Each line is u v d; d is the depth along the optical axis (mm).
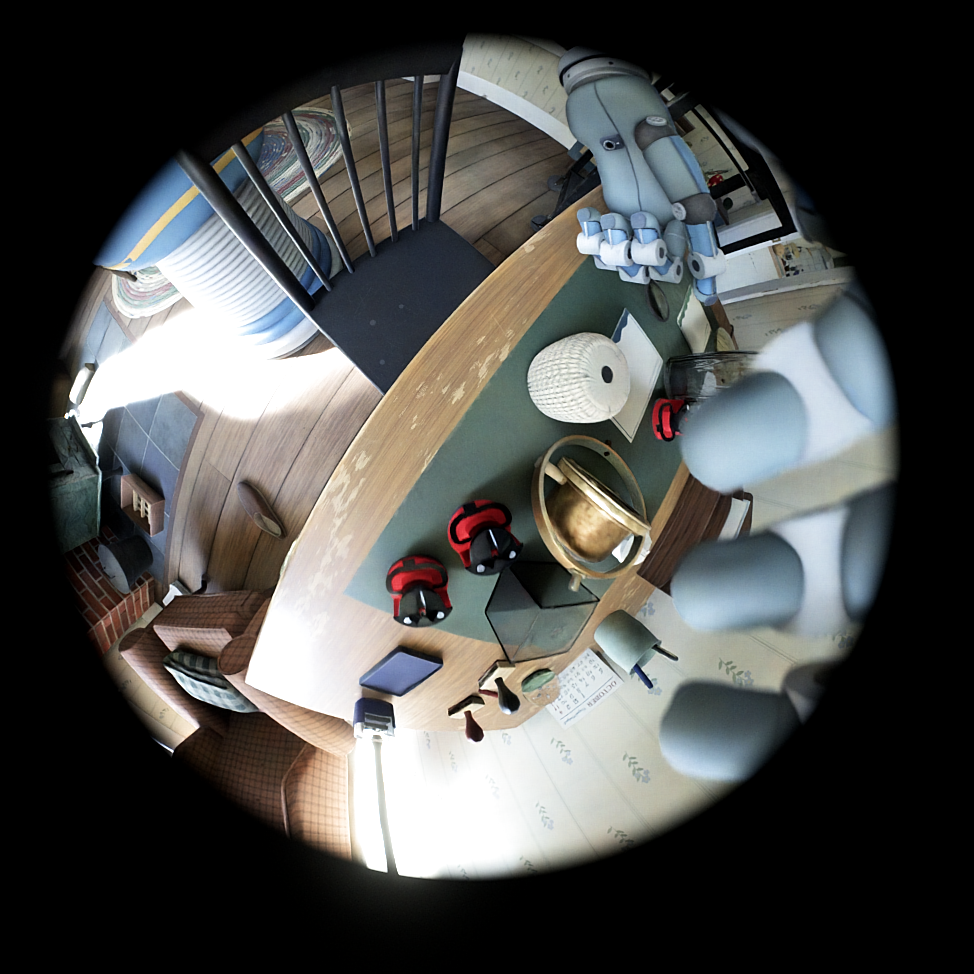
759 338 378
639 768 138
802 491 199
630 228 159
